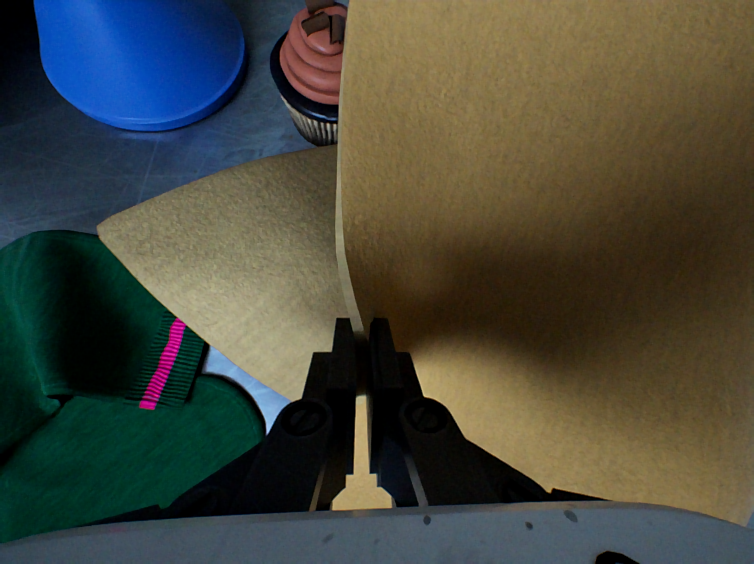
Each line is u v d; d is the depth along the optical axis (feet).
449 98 0.294
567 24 0.286
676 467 0.279
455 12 0.275
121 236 0.313
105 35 0.464
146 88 0.519
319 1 0.428
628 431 0.297
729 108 0.293
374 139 0.278
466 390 0.380
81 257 0.494
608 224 0.322
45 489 0.425
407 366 0.294
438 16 0.274
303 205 0.401
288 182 0.419
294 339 0.355
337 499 0.427
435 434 0.193
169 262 0.312
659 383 0.298
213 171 0.573
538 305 0.348
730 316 0.295
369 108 0.274
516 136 0.310
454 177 0.319
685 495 0.272
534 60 0.293
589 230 0.328
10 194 0.518
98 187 0.539
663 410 0.292
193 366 0.487
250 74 0.627
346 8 0.458
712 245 0.299
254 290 0.328
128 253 0.306
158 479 0.453
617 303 0.320
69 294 0.459
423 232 0.329
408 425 0.199
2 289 0.471
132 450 0.456
